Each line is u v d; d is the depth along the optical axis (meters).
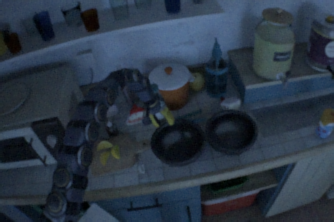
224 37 1.212
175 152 1.037
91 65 1.174
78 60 1.141
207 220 1.617
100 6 1.009
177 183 0.962
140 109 1.152
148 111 0.818
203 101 1.232
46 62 1.157
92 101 0.585
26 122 0.890
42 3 0.939
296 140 1.019
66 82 1.032
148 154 1.062
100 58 1.200
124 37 1.140
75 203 0.495
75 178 0.490
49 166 1.061
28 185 0.996
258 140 1.047
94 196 0.965
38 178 1.020
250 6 1.100
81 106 0.573
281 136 1.044
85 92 1.307
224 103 1.080
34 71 1.179
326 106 1.123
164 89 1.088
